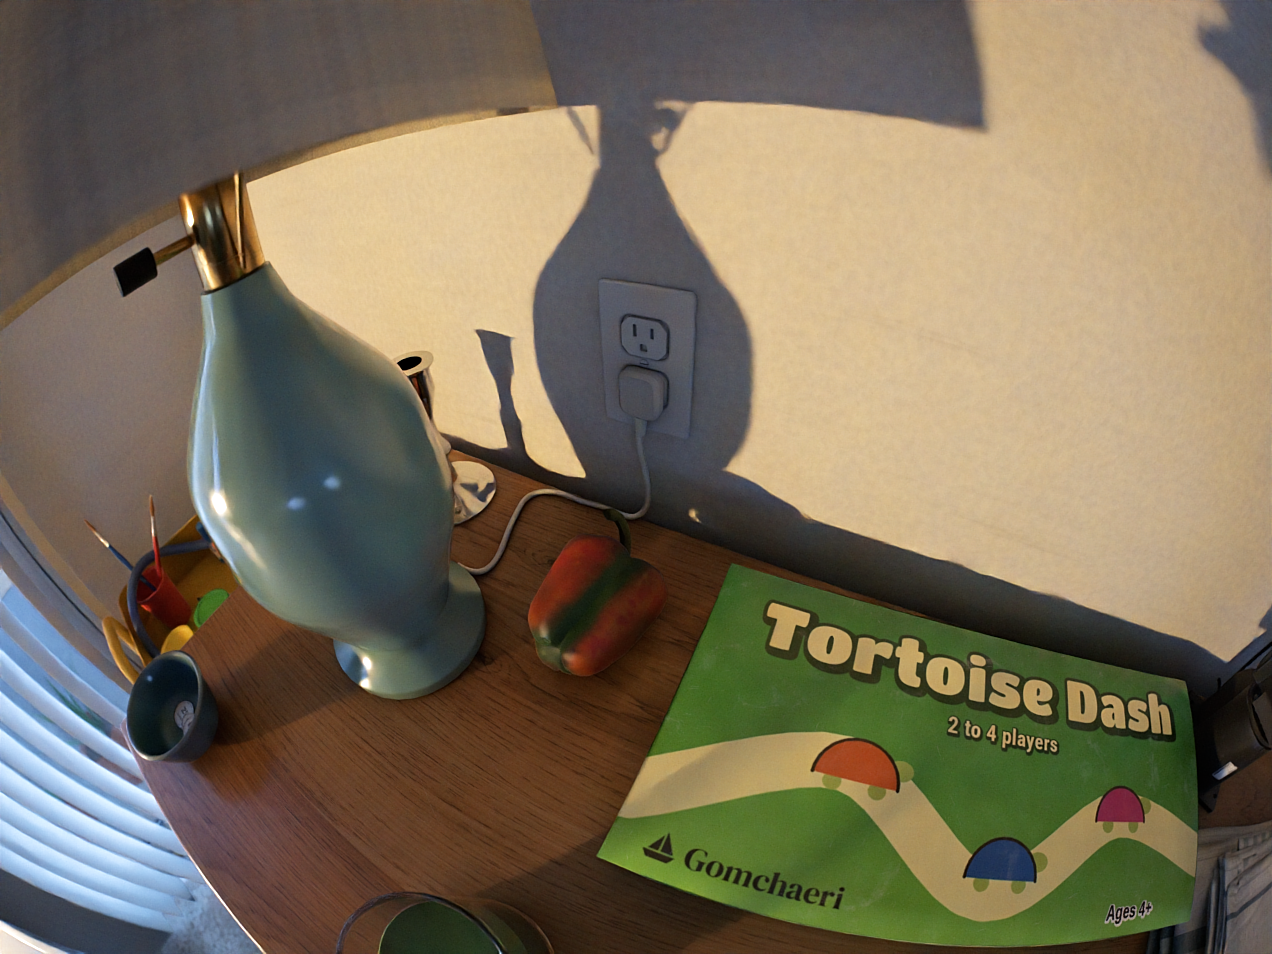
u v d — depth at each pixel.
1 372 0.242
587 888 0.207
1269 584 0.163
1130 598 0.253
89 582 0.459
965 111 0.157
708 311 0.295
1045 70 0.121
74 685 0.369
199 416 0.152
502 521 0.415
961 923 0.139
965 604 0.339
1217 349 0.140
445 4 0.068
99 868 0.284
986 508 0.283
